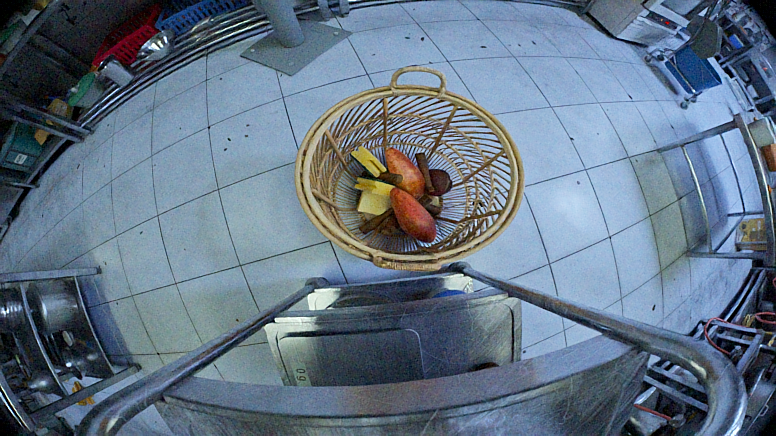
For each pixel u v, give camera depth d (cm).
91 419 5.1
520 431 12.9
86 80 61.6
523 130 88.6
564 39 93.3
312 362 37.7
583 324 20.9
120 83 73.5
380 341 38.0
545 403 12.6
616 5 68.0
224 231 85.9
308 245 85.6
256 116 89.0
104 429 5.2
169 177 87.5
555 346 82.8
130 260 85.0
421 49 91.3
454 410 12.7
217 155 88.0
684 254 85.0
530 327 83.5
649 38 80.6
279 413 12.8
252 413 12.6
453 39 91.9
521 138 88.3
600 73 91.8
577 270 84.9
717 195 87.5
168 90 90.8
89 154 89.0
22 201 87.7
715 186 87.9
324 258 85.3
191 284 84.5
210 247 85.5
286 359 37.7
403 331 38.1
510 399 12.7
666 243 85.4
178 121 89.3
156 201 86.8
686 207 86.7
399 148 80.2
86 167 88.5
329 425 12.6
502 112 89.1
